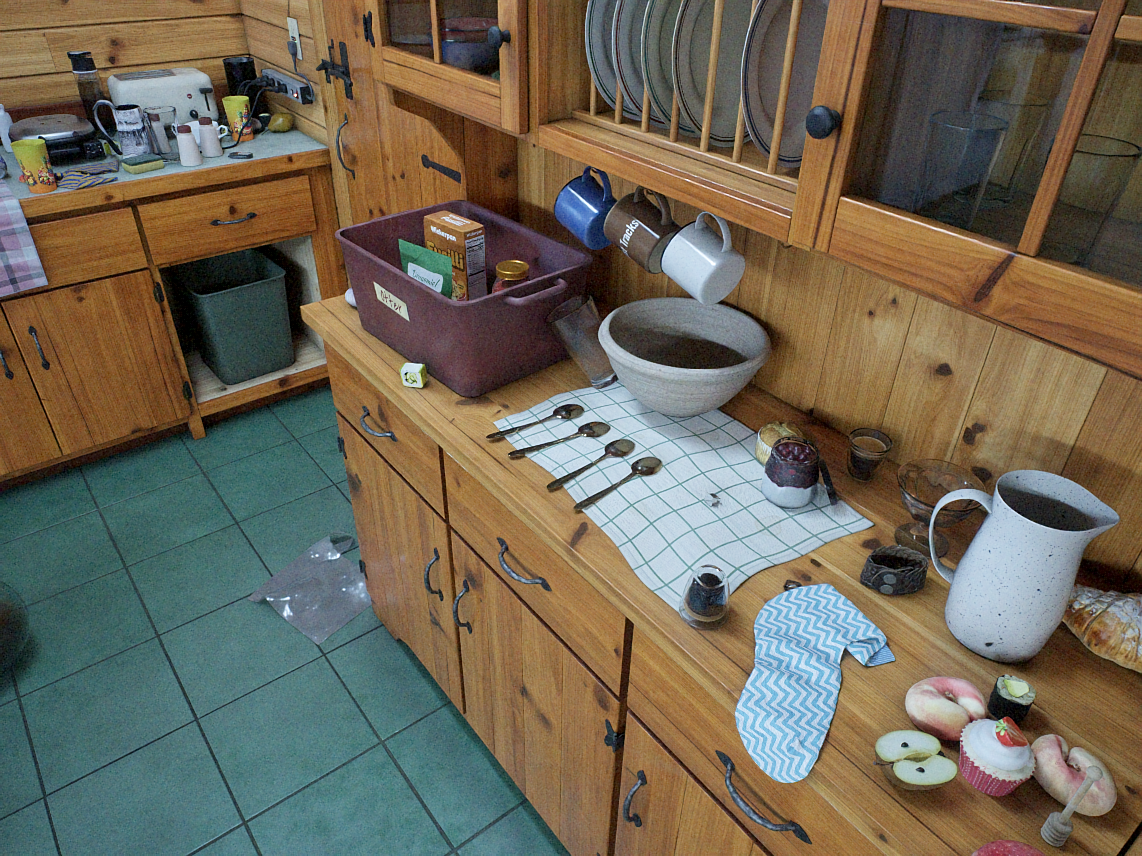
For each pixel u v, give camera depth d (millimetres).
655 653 1031
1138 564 1017
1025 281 691
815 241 846
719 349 1404
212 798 1734
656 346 1426
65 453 2535
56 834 1664
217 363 2821
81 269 2328
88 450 2596
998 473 1126
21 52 2513
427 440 1400
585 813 1403
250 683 1979
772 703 885
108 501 2532
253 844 1656
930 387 1165
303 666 2025
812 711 878
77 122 2421
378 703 1939
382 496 1706
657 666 1038
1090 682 920
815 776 831
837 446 1292
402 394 1395
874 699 895
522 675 1420
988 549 897
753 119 961
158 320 2527
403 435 1485
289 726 1882
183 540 2393
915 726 868
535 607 1277
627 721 1158
